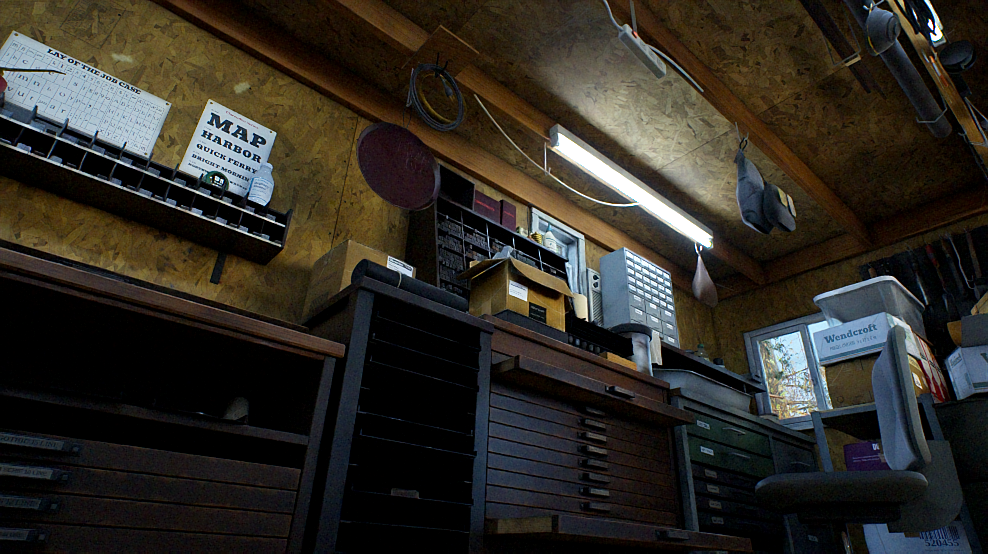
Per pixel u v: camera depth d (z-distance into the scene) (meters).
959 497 1.596
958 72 1.885
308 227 1.920
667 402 2.040
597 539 1.350
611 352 1.996
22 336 1.107
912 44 1.906
